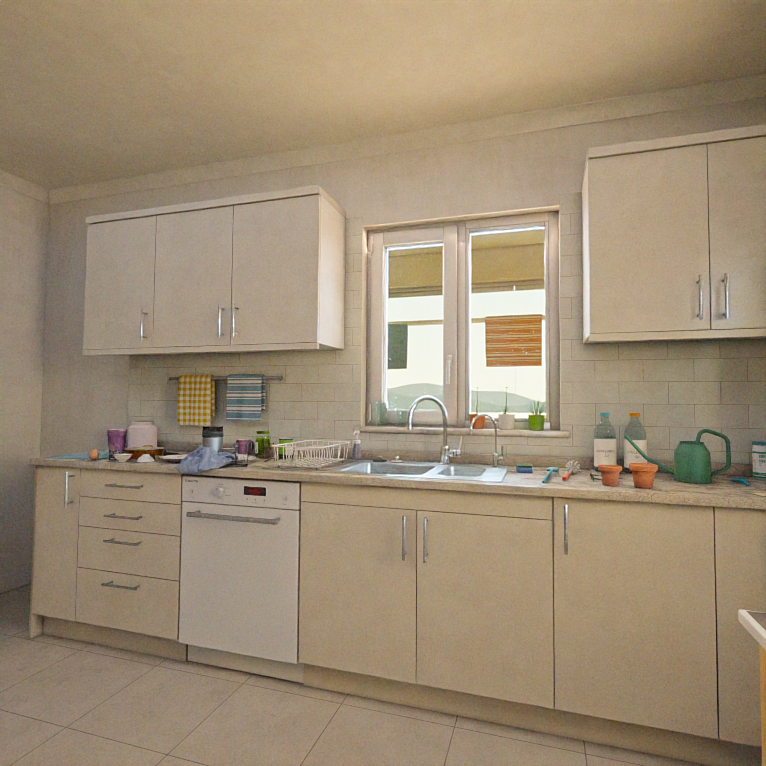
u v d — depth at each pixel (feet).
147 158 9.446
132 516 7.659
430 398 7.687
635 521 5.562
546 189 7.886
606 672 5.582
